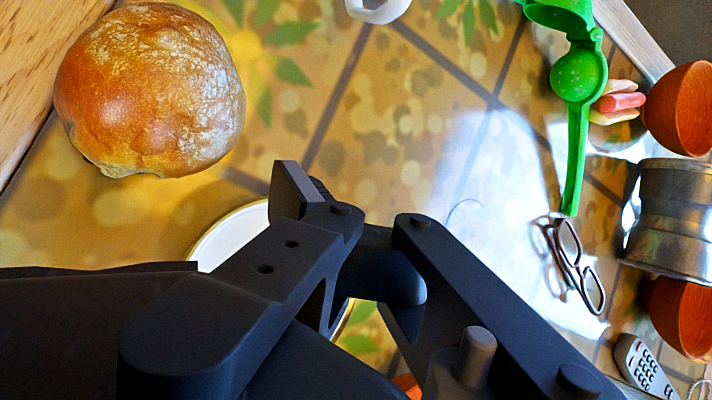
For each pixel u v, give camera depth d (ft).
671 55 3.964
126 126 0.665
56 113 0.767
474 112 1.302
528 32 1.412
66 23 0.766
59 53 0.763
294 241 0.228
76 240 0.793
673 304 1.694
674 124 1.597
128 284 0.200
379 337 1.161
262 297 0.165
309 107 1.021
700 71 1.742
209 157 0.767
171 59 0.676
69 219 0.785
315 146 1.034
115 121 0.659
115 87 0.650
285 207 0.382
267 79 0.965
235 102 0.770
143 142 0.686
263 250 0.213
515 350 0.195
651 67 1.816
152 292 0.197
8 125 0.732
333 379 0.164
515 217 1.424
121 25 0.685
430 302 0.261
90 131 0.672
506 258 1.411
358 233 0.304
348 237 0.279
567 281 1.578
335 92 1.055
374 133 1.120
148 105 0.662
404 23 1.152
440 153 1.240
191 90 0.686
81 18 0.777
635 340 1.745
